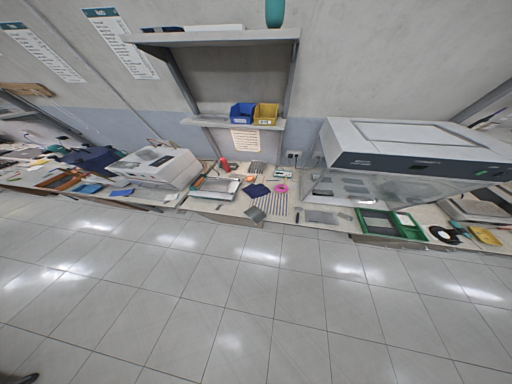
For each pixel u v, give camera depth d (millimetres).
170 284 1009
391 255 1159
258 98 594
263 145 874
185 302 932
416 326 845
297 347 783
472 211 634
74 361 747
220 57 479
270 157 982
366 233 601
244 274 1056
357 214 687
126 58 525
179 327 844
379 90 499
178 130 863
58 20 452
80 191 823
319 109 599
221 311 898
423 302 931
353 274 1055
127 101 714
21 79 687
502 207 1068
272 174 952
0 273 1063
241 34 318
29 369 728
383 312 893
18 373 719
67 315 886
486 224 621
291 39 322
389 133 439
